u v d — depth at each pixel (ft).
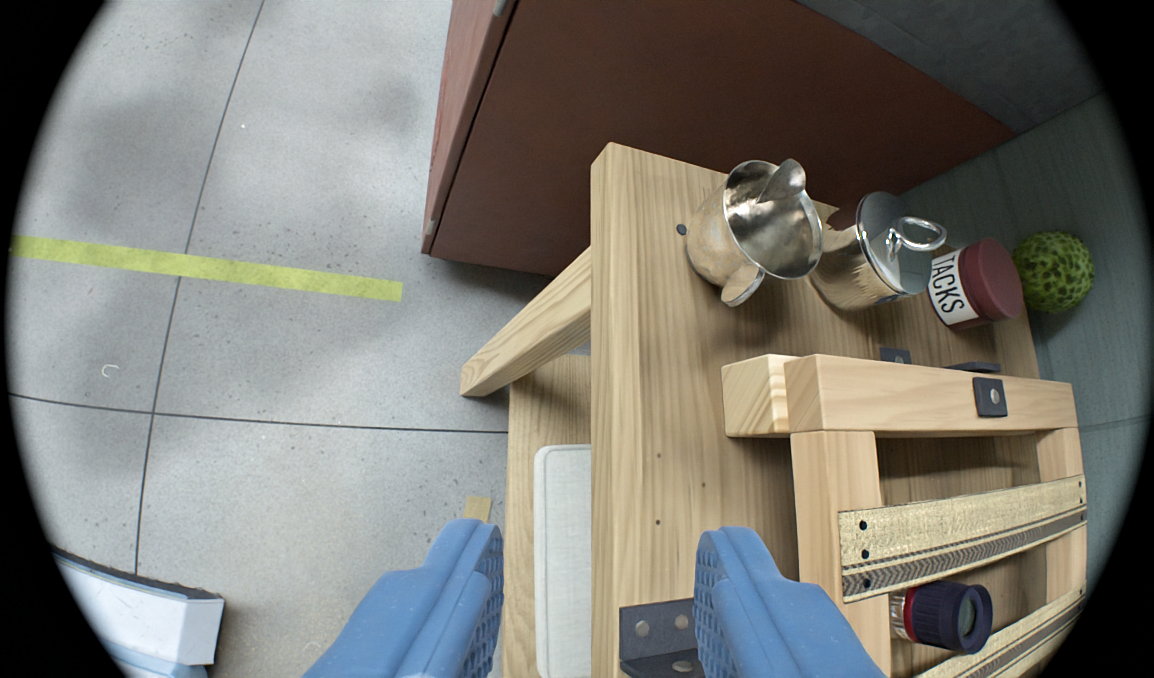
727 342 1.192
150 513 2.583
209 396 2.873
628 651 0.894
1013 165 2.023
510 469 2.790
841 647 0.195
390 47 3.952
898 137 2.056
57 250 2.657
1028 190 1.958
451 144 2.193
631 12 1.502
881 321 1.451
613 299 1.097
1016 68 1.586
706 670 0.295
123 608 2.057
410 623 0.209
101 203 2.837
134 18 3.144
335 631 2.823
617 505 0.981
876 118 1.945
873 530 0.887
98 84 2.952
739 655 0.203
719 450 1.107
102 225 2.815
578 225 2.920
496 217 2.828
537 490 2.691
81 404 2.553
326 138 3.559
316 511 2.960
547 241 3.133
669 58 1.688
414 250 3.621
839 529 0.859
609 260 1.126
